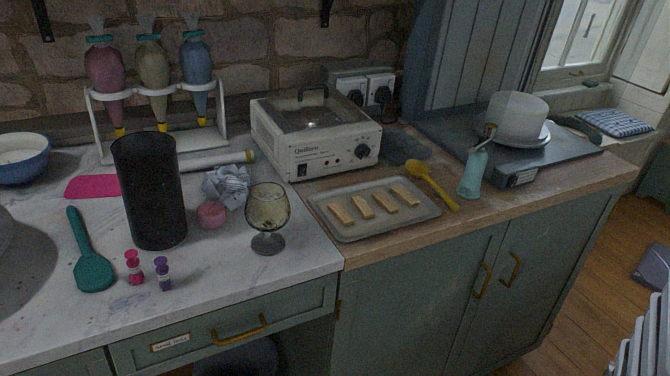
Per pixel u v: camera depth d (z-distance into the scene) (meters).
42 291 0.724
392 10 1.431
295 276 0.806
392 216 0.961
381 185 1.060
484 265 1.120
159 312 0.708
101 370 0.725
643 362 1.224
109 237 0.841
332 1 1.256
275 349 1.399
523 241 1.189
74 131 1.093
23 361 0.631
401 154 1.198
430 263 1.031
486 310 1.313
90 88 0.991
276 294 0.827
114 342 0.709
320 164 1.035
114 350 0.715
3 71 1.034
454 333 1.295
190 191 0.982
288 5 1.264
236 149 1.149
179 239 0.830
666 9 2.388
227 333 0.830
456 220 0.973
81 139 1.139
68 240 0.825
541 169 1.191
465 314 1.248
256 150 1.153
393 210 0.960
